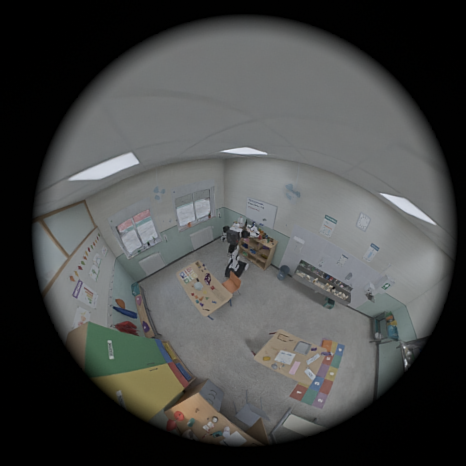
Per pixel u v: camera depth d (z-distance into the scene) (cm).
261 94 11.2
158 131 22.0
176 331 115.7
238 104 17.7
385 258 58.4
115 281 73.0
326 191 143.9
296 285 253.2
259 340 130.5
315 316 158.5
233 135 59.0
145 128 13.6
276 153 124.5
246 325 164.4
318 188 153.6
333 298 145.4
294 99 10.1
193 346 97.6
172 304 173.1
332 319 131.3
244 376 51.2
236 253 250.1
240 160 247.1
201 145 81.5
